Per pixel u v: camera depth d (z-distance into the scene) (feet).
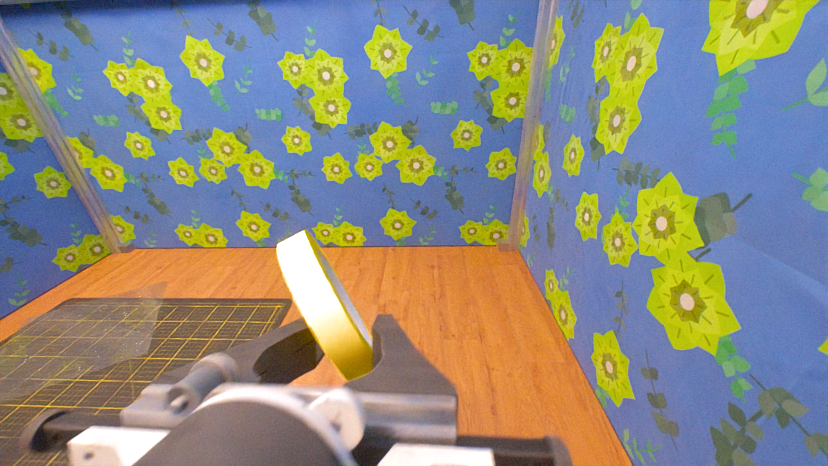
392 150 2.652
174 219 3.100
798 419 0.748
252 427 0.234
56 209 2.746
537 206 2.453
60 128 2.702
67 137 2.754
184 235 3.186
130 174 2.892
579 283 1.801
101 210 3.054
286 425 0.247
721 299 0.939
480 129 2.531
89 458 0.321
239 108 2.555
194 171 2.843
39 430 0.341
